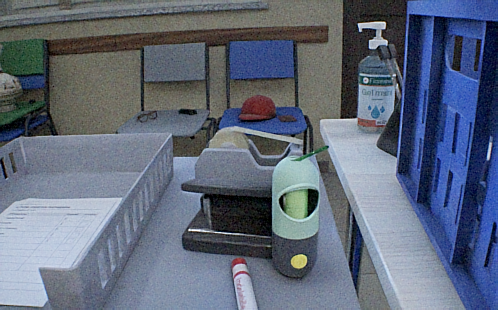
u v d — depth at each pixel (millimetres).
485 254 284
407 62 465
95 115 2526
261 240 416
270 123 1991
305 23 2279
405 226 419
